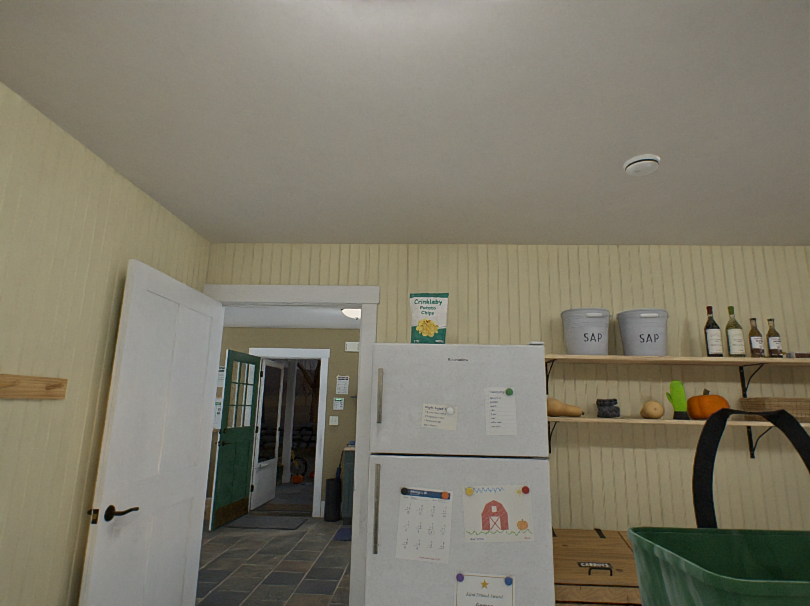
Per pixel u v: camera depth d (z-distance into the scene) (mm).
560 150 1965
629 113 1712
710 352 2686
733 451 2778
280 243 3170
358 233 2959
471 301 3032
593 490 2766
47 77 1585
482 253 3096
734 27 1321
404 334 3006
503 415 2044
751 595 448
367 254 3128
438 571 1928
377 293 3046
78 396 1989
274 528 5500
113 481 2023
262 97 1665
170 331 2483
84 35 1399
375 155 2035
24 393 1697
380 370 2047
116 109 1751
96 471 2103
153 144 1984
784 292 2960
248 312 5600
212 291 3096
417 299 2465
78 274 1980
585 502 2754
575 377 2905
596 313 2684
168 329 2463
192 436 2731
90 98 1690
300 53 1453
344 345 6584
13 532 1679
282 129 1856
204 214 2711
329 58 1471
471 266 3081
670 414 2836
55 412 1865
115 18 1334
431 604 1904
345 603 3472
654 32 1344
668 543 645
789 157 1982
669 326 2946
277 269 3133
